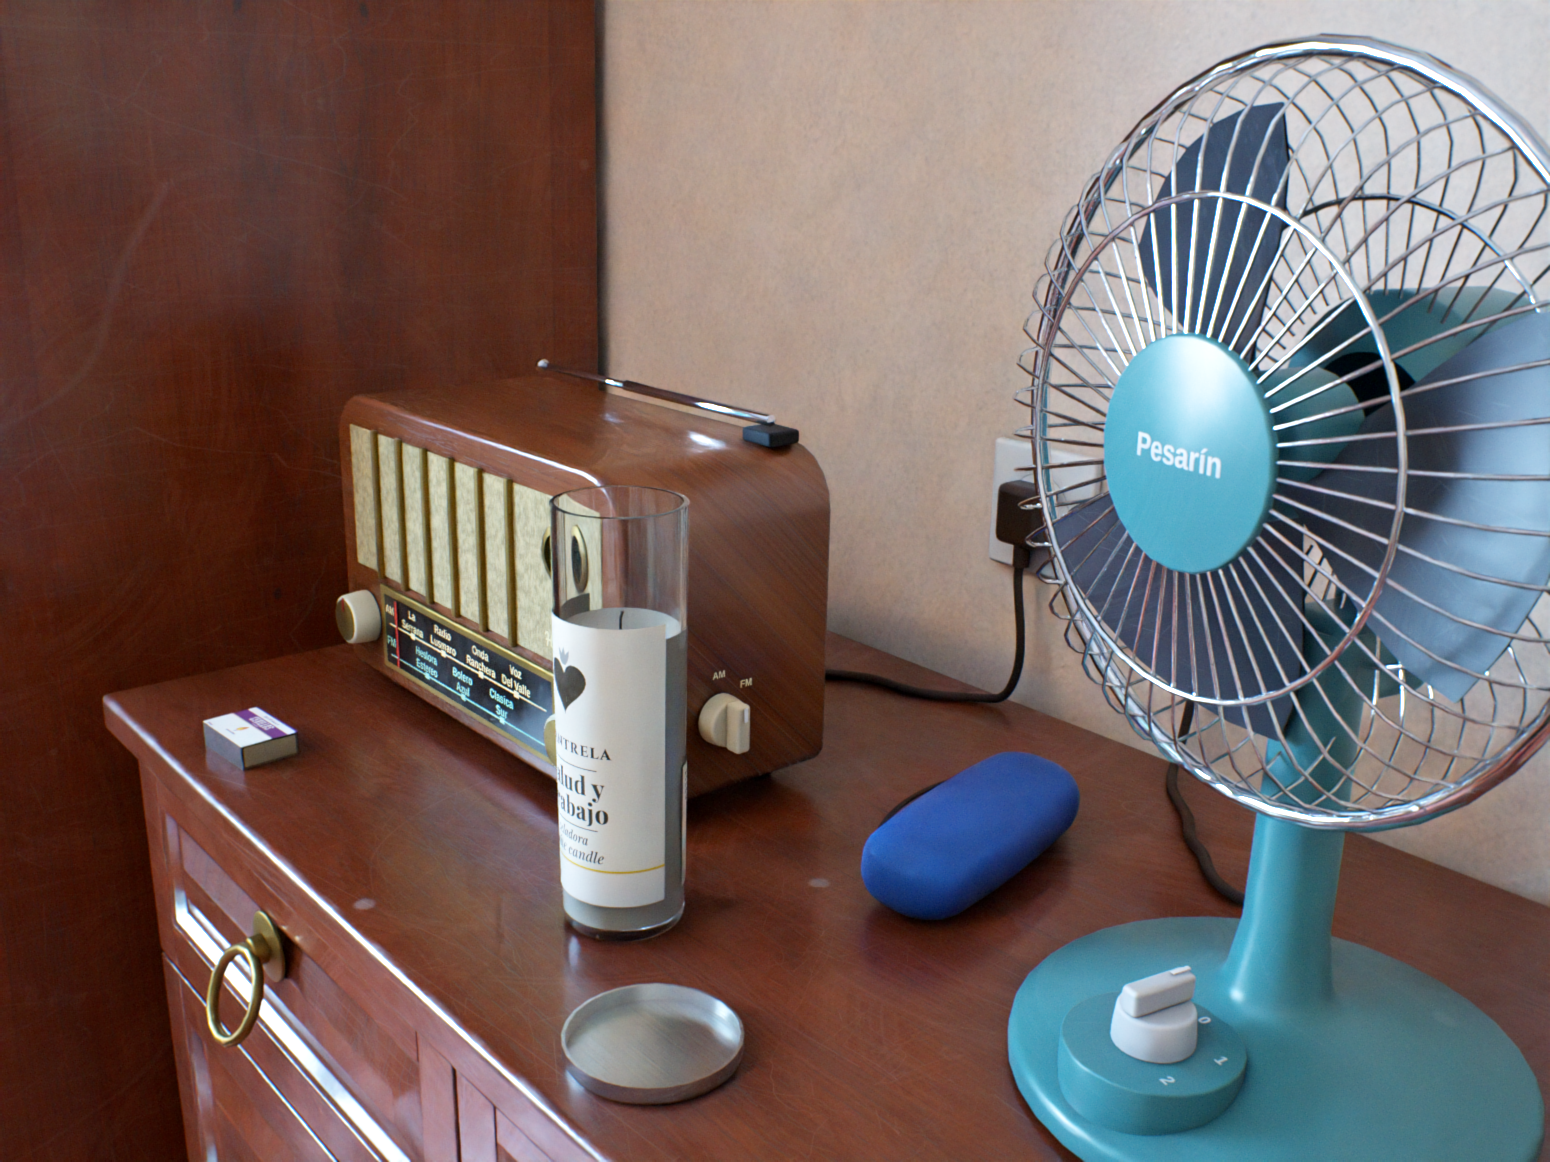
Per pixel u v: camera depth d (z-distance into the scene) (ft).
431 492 2.898
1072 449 3.112
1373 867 2.558
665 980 2.180
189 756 2.900
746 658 2.652
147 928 3.816
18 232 3.240
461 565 2.854
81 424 3.425
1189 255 1.792
